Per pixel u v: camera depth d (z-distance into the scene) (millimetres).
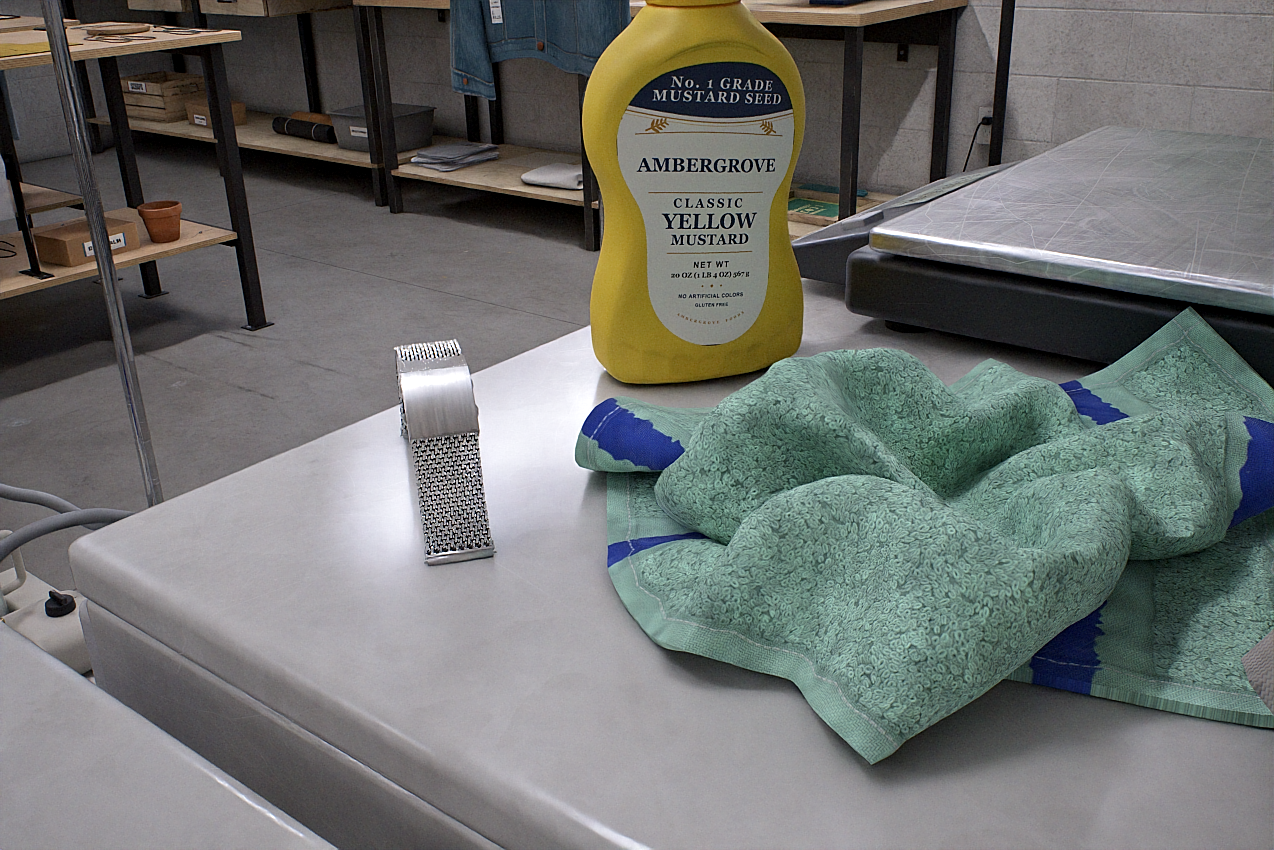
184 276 4269
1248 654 298
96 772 311
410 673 347
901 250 561
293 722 362
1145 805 288
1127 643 341
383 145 4926
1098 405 497
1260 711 312
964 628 302
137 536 428
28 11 6144
